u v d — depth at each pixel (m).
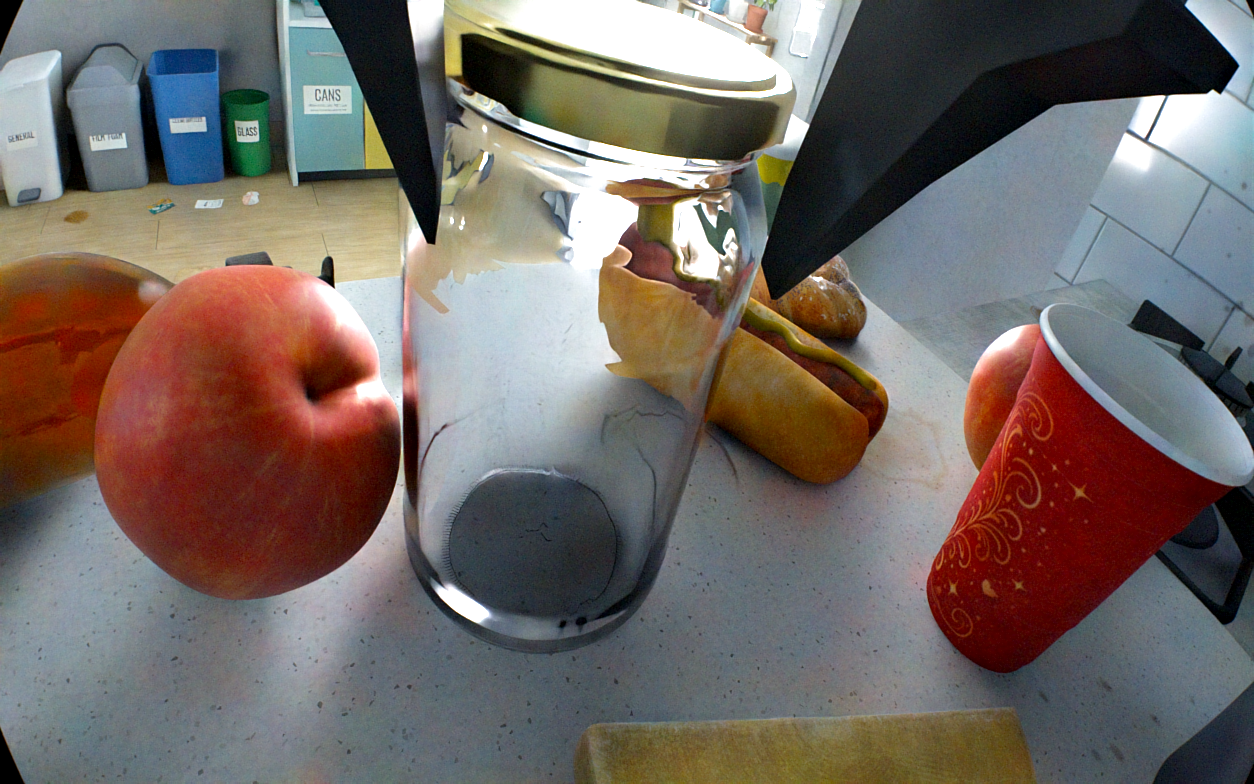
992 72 0.083
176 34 2.017
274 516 0.142
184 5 1.982
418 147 0.091
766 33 3.646
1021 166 0.889
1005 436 0.206
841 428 0.246
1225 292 0.673
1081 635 0.247
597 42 0.110
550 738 0.172
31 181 1.725
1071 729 0.210
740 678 0.200
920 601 0.242
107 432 0.133
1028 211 0.891
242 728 0.152
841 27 1.122
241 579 0.146
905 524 0.274
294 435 0.145
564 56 0.099
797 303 0.366
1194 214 0.692
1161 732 0.216
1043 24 0.074
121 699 0.147
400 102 0.084
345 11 0.072
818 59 1.171
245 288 0.150
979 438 0.294
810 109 1.213
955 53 0.089
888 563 0.254
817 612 0.227
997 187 0.927
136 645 0.158
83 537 0.175
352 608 0.186
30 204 1.758
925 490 0.295
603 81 0.098
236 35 2.136
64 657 0.148
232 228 1.917
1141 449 0.155
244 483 0.137
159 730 0.145
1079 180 0.820
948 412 0.354
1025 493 0.191
